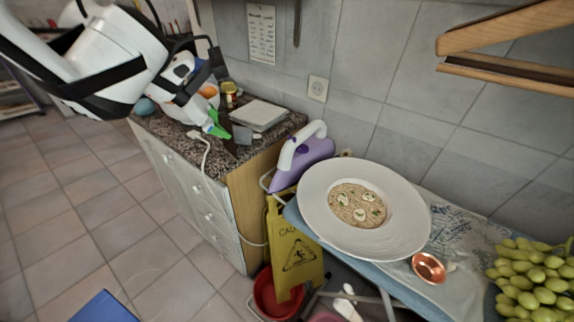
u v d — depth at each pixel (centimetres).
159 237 134.9
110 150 200.7
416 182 70.1
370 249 39.5
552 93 25.7
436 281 37.7
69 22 31.4
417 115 59.5
